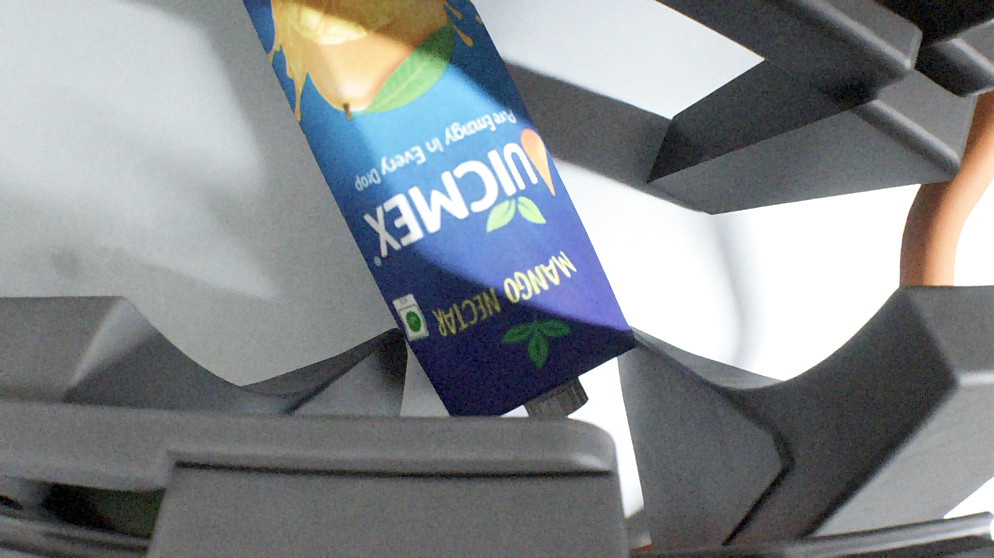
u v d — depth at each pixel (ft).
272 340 0.549
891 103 0.244
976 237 0.606
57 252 0.526
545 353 0.444
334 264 0.550
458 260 0.428
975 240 0.606
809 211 0.585
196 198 0.536
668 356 0.379
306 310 0.550
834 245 0.589
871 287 0.596
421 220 0.424
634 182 0.569
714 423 0.291
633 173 0.568
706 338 0.582
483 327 0.435
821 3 0.213
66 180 0.524
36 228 0.523
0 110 0.512
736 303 0.583
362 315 0.555
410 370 0.561
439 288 0.430
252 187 0.540
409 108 0.418
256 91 0.536
